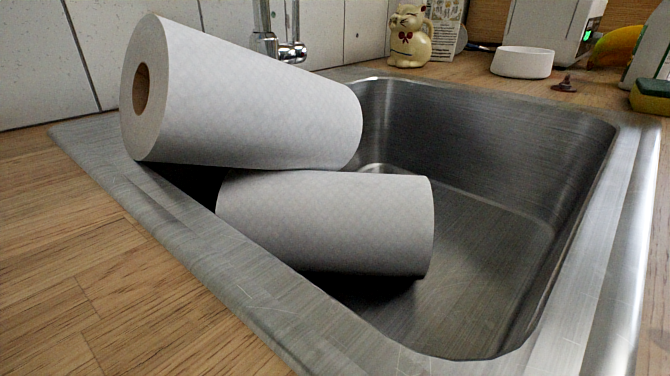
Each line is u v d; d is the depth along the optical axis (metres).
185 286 0.175
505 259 0.450
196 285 0.176
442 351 0.332
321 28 0.631
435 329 0.354
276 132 0.329
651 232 0.224
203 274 0.179
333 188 0.365
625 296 0.170
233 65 0.291
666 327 0.159
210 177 0.424
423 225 0.346
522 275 0.425
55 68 0.366
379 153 0.680
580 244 0.207
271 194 0.361
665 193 0.269
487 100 0.525
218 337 0.150
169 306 0.164
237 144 0.310
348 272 0.379
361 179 0.378
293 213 0.353
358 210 0.352
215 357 0.142
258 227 0.354
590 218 0.232
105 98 0.410
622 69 0.746
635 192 0.262
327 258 0.361
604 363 0.138
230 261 0.189
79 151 0.308
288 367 0.139
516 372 0.136
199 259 0.187
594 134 0.443
